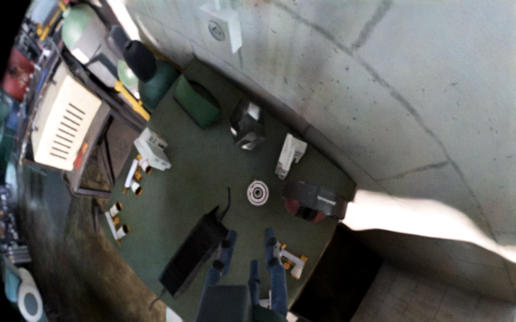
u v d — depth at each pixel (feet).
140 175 1.302
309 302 4.550
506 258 0.848
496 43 0.258
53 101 0.993
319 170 1.675
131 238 1.290
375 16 0.518
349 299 4.747
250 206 1.538
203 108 1.354
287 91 1.326
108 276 3.447
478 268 1.349
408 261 3.211
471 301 1.961
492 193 0.670
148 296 3.724
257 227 1.531
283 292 0.533
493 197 0.678
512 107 0.336
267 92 1.515
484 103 0.439
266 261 0.689
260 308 0.406
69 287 2.755
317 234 1.615
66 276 2.779
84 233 3.344
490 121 0.460
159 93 1.871
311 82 1.082
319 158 1.686
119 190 1.303
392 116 0.882
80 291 2.951
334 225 1.650
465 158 0.698
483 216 0.841
